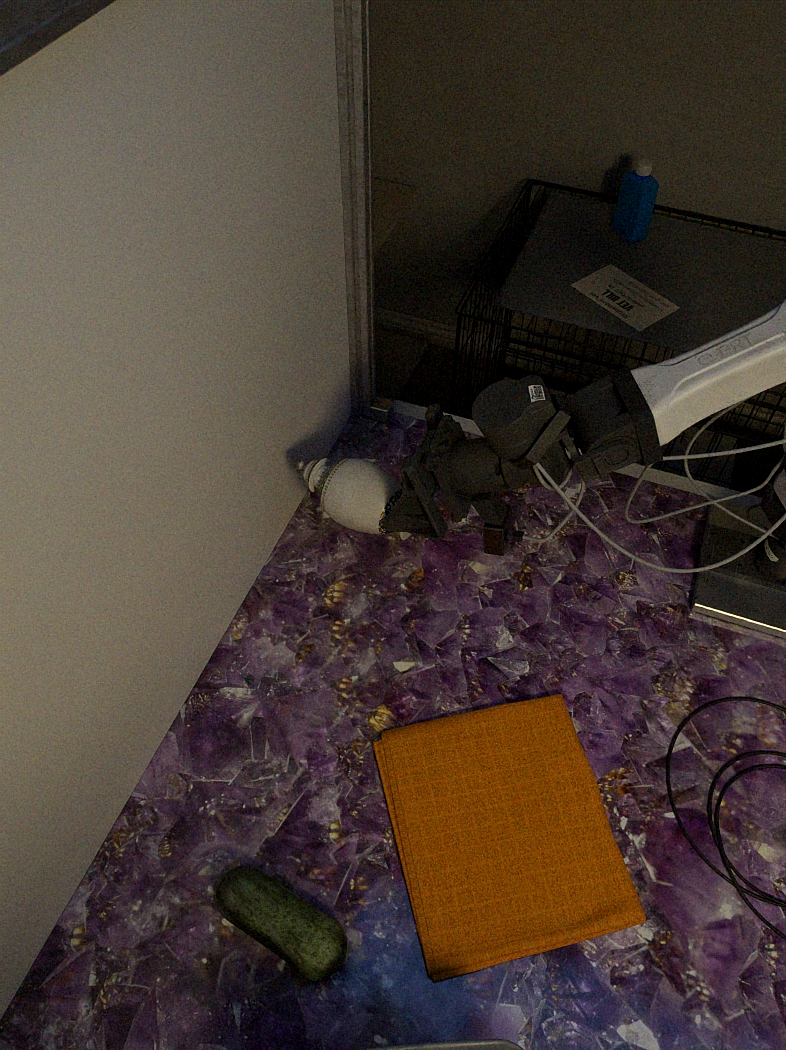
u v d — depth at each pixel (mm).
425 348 2583
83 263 560
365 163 924
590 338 2391
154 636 828
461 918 799
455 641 1006
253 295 819
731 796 891
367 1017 758
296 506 1129
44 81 481
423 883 818
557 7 1778
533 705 940
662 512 1137
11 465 550
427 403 2449
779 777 904
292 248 875
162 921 807
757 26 1668
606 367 2440
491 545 882
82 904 816
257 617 1024
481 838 848
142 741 872
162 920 807
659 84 1816
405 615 1029
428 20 1897
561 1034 751
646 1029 755
